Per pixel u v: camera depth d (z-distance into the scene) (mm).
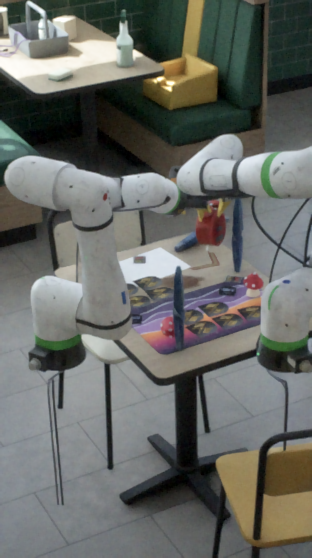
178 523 3673
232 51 5760
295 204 5822
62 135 6693
